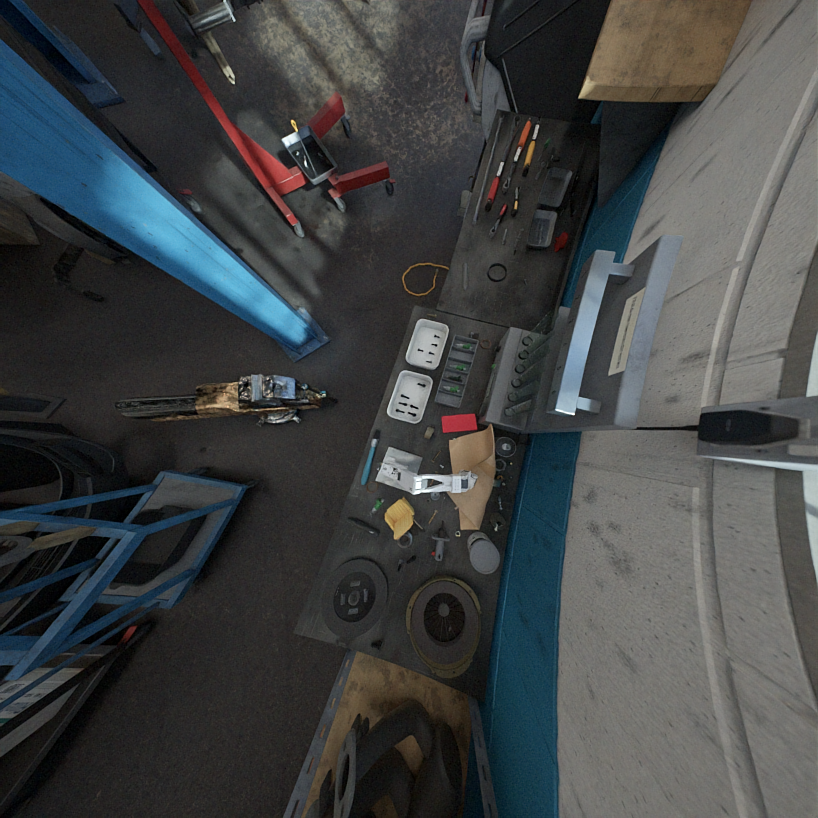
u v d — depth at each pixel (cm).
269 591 148.3
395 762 66.3
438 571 69.6
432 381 76.7
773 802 26.0
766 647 26.1
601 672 39.1
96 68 209.8
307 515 155.9
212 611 147.1
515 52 103.1
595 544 43.4
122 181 83.9
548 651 49.5
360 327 182.6
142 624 142.5
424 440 76.9
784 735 25.4
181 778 137.1
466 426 76.4
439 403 78.1
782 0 55.4
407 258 194.5
